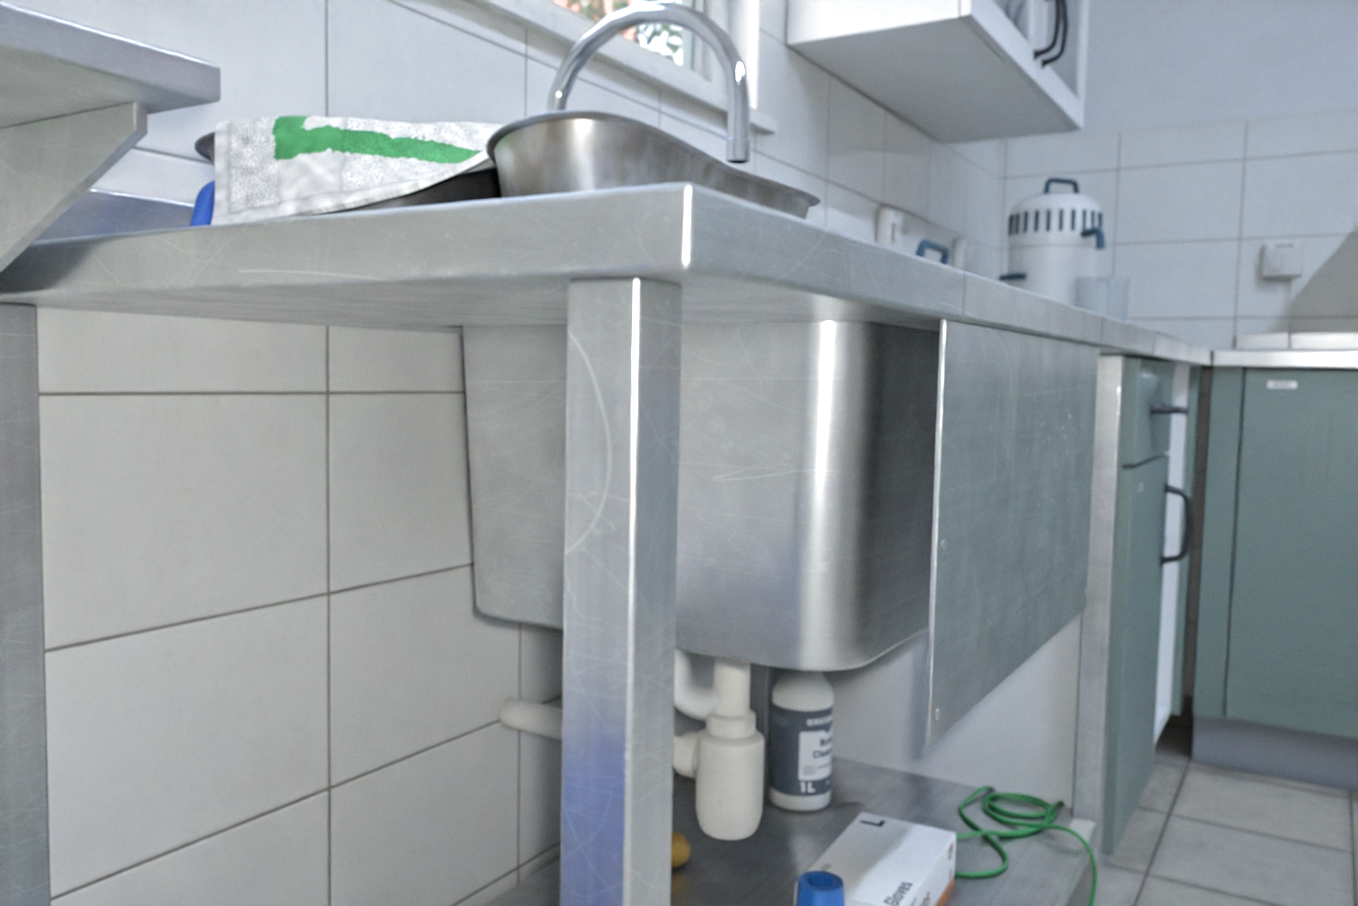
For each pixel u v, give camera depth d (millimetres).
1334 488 2153
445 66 1172
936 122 2407
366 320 911
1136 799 1779
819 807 1556
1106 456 1504
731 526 851
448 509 1215
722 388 844
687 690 1164
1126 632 1584
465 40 1196
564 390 926
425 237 496
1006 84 2089
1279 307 2709
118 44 509
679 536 878
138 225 864
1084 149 2931
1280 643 2217
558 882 1322
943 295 698
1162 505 1854
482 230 478
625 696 464
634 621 462
